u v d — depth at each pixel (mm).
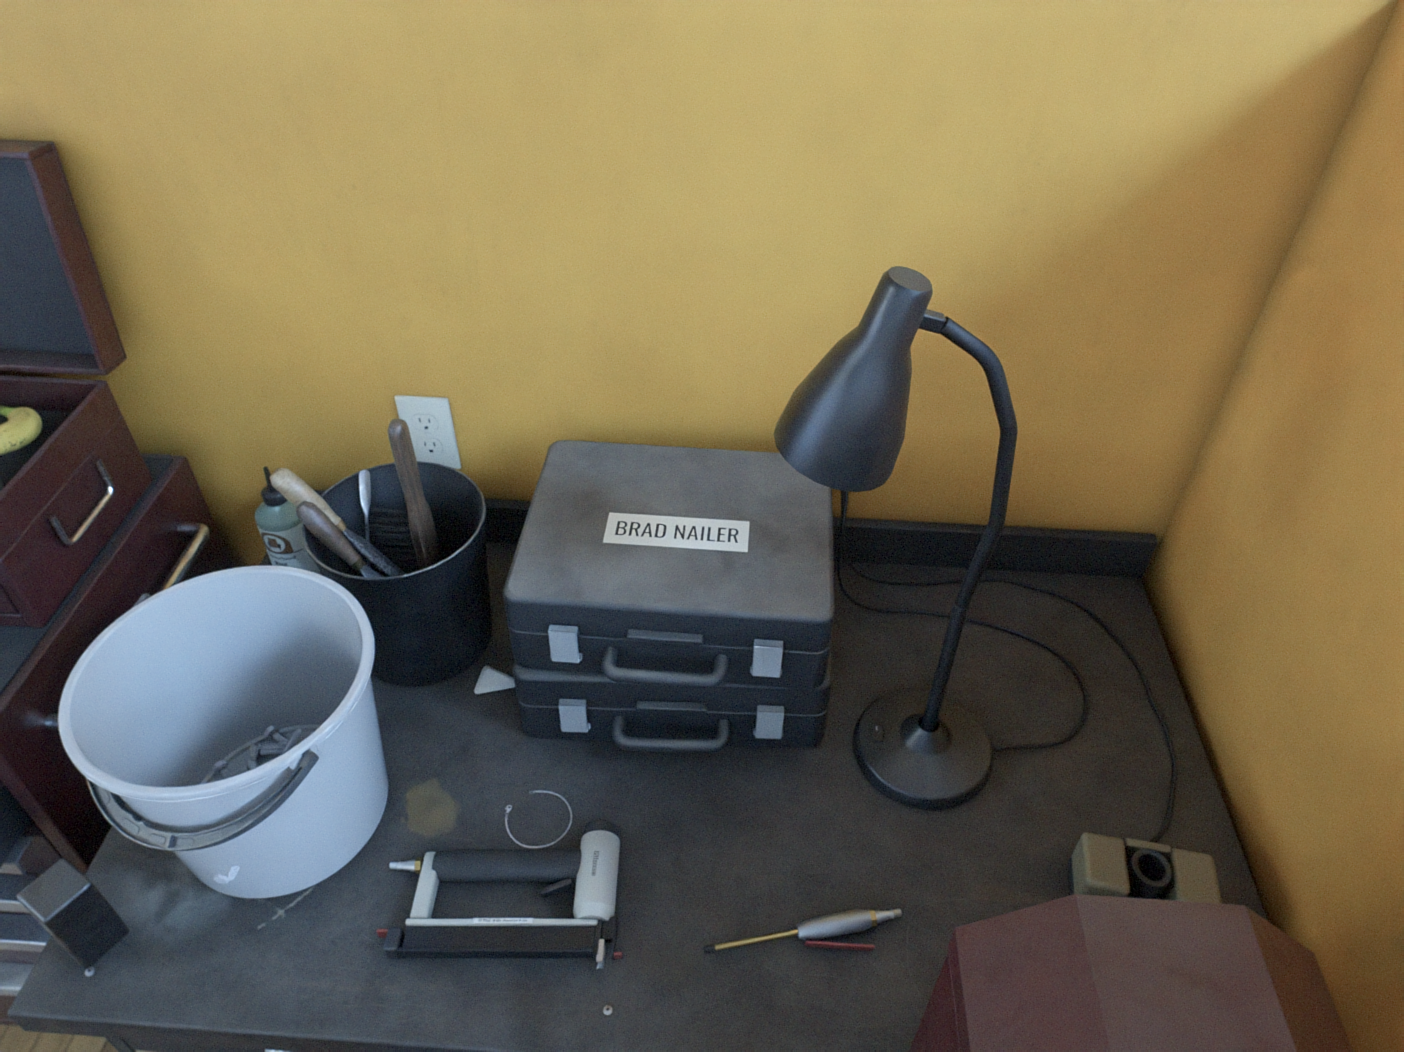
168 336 1256
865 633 1312
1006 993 709
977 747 1154
